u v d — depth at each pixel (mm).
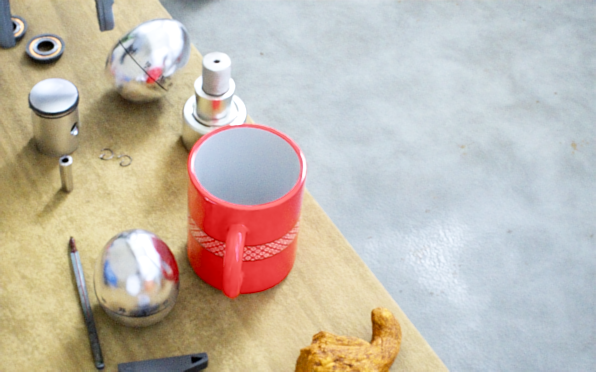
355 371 764
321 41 2363
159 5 1044
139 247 763
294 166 813
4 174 895
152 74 916
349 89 2273
